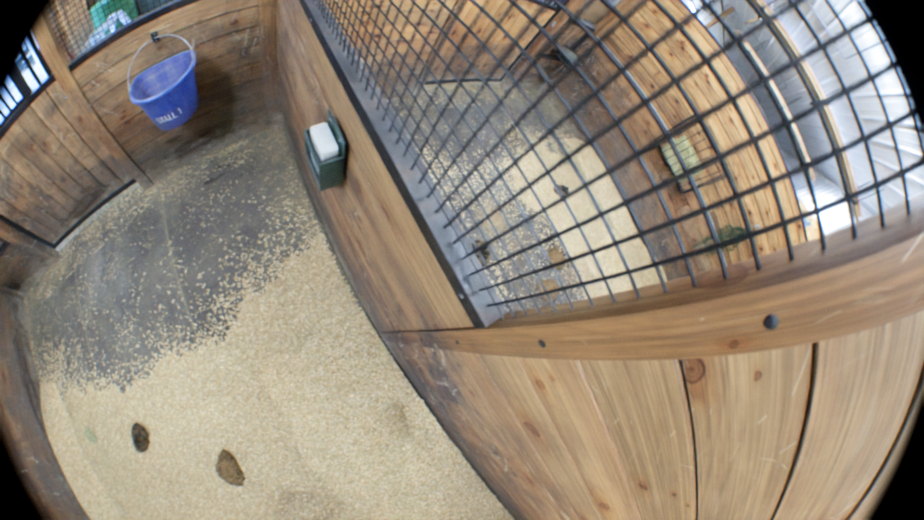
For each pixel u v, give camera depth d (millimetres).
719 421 164
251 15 733
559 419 414
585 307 304
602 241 2889
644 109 2331
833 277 55
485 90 2731
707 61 96
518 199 2467
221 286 1306
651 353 214
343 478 1270
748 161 1590
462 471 1410
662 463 243
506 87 2859
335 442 1314
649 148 168
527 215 2464
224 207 1400
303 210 1646
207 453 971
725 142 1732
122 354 822
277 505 1064
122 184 917
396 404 1412
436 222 476
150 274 1059
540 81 3053
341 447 1312
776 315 102
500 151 2538
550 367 374
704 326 160
